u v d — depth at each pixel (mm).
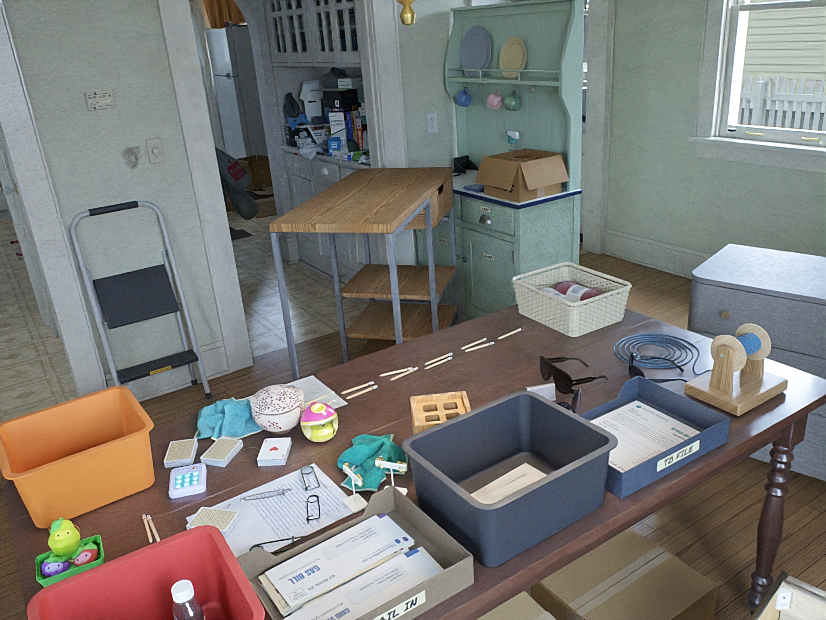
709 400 1693
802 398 1699
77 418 1649
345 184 3294
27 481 1386
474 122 4024
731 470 2681
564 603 1838
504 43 3643
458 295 3750
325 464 1589
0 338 4463
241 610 1071
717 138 4121
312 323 4317
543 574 1392
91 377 3379
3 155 3965
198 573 1192
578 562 1965
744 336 1697
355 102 4483
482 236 3606
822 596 1416
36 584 1300
